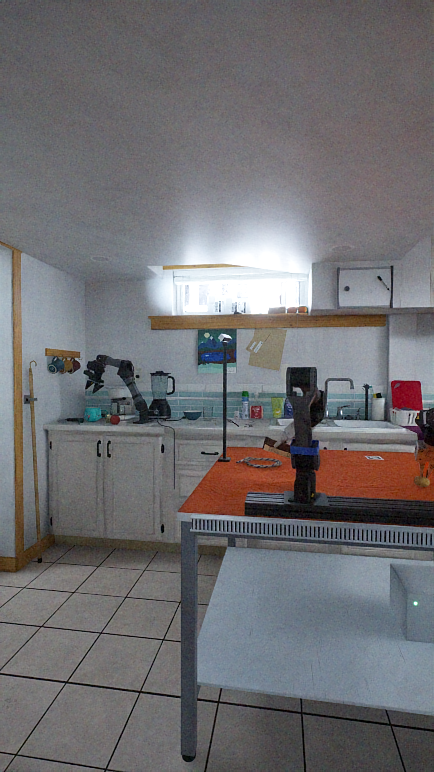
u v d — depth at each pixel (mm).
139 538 2797
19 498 2590
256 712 1514
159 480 2765
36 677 1686
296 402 1174
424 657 1478
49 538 2933
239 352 3270
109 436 2814
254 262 2840
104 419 3173
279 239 2351
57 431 2891
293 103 1168
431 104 1171
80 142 1370
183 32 927
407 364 3028
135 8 866
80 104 1176
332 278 2824
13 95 1139
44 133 1319
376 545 1208
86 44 962
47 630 1991
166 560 2736
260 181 1642
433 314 3036
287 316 3184
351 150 1413
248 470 1853
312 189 1712
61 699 1572
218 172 1570
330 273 2826
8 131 1309
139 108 1193
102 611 2150
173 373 3360
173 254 2656
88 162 1499
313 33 928
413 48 970
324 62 1014
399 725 1463
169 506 2778
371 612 1754
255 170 1553
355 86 1099
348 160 1479
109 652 1835
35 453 2681
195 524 1257
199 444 2713
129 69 1040
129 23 904
